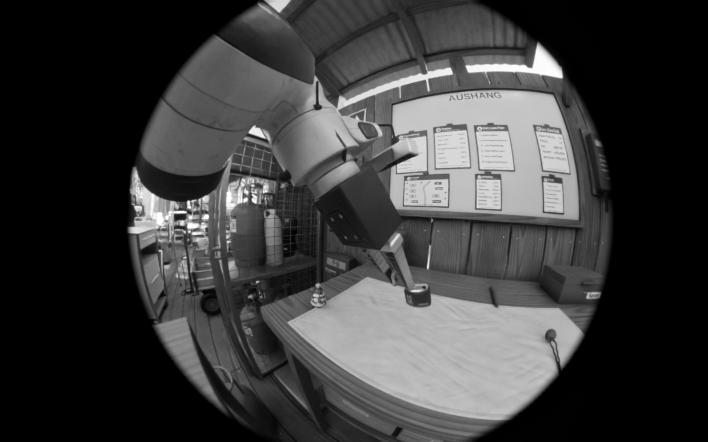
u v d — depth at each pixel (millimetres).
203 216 2855
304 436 205
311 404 256
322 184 132
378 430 182
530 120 338
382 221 145
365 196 134
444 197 566
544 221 338
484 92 434
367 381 127
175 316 500
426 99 590
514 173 411
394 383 123
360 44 619
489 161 462
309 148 107
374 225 138
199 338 497
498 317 224
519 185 402
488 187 470
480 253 500
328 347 181
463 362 140
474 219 495
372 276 492
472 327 215
